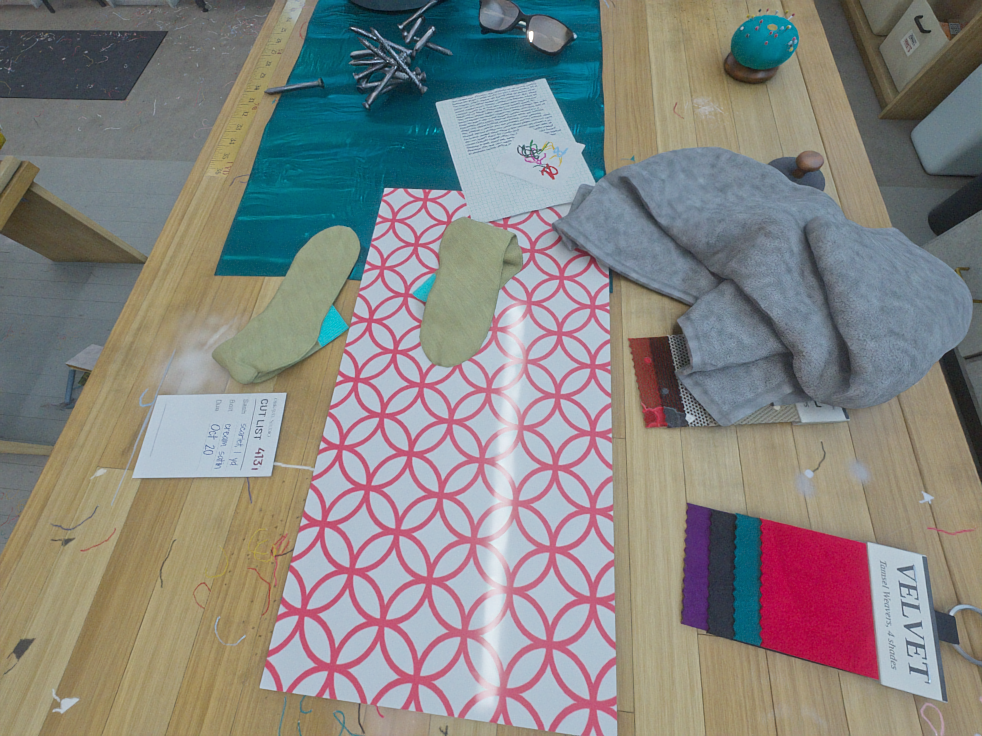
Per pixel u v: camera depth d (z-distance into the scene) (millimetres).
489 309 348
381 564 279
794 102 432
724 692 246
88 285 1517
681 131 424
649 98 445
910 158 1557
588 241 347
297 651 262
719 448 300
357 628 265
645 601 265
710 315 310
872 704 240
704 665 251
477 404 319
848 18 1878
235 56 2009
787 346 289
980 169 1459
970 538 270
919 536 272
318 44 510
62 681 264
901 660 238
